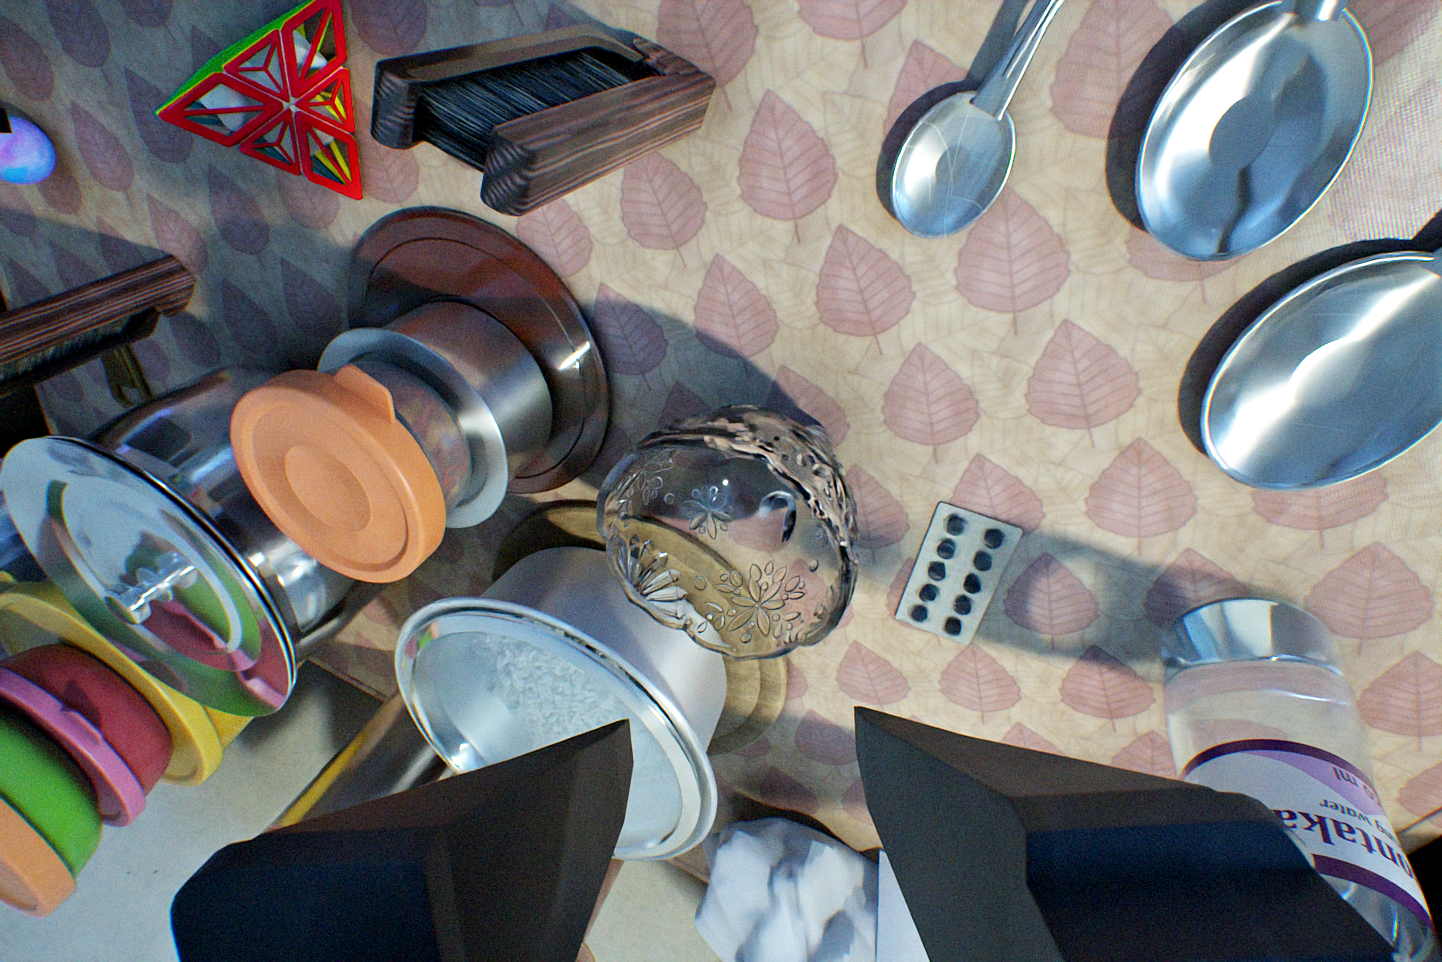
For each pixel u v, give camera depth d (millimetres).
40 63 428
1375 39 228
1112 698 385
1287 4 223
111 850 591
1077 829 81
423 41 339
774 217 322
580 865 129
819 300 333
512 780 111
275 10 357
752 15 286
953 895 107
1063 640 378
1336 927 74
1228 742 279
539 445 409
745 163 315
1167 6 242
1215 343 286
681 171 326
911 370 334
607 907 650
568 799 125
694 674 421
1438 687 322
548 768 118
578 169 233
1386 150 240
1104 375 306
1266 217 253
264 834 91
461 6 324
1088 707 394
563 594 410
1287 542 314
